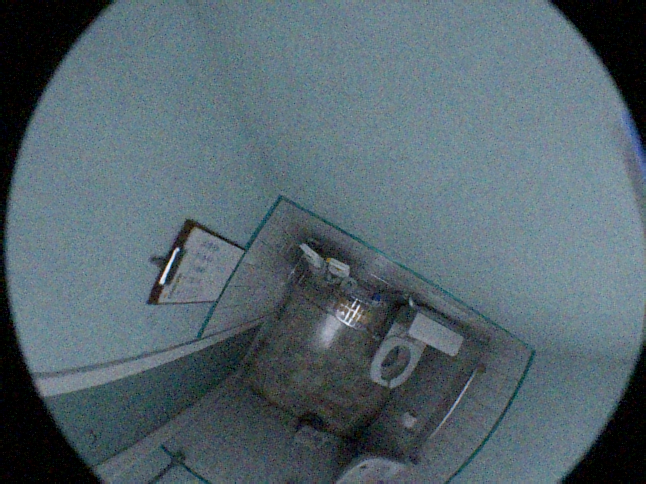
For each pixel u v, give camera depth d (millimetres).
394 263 653
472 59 70
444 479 378
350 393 1546
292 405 1508
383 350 1260
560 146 65
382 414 1431
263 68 175
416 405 1139
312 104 214
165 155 213
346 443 1330
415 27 71
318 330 1702
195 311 500
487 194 181
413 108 150
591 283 99
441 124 147
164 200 256
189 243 359
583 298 126
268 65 168
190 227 343
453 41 66
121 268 204
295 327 1707
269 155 424
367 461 701
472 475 280
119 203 166
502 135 109
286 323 1716
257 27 110
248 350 1640
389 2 57
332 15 85
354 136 237
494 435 392
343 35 104
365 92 162
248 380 1564
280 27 108
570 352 254
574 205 84
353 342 1673
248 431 984
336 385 1569
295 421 1412
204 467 436
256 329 1580
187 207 320
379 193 335
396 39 90
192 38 110
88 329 128
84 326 119
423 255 460
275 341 1672
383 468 719
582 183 62
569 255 124
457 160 173
